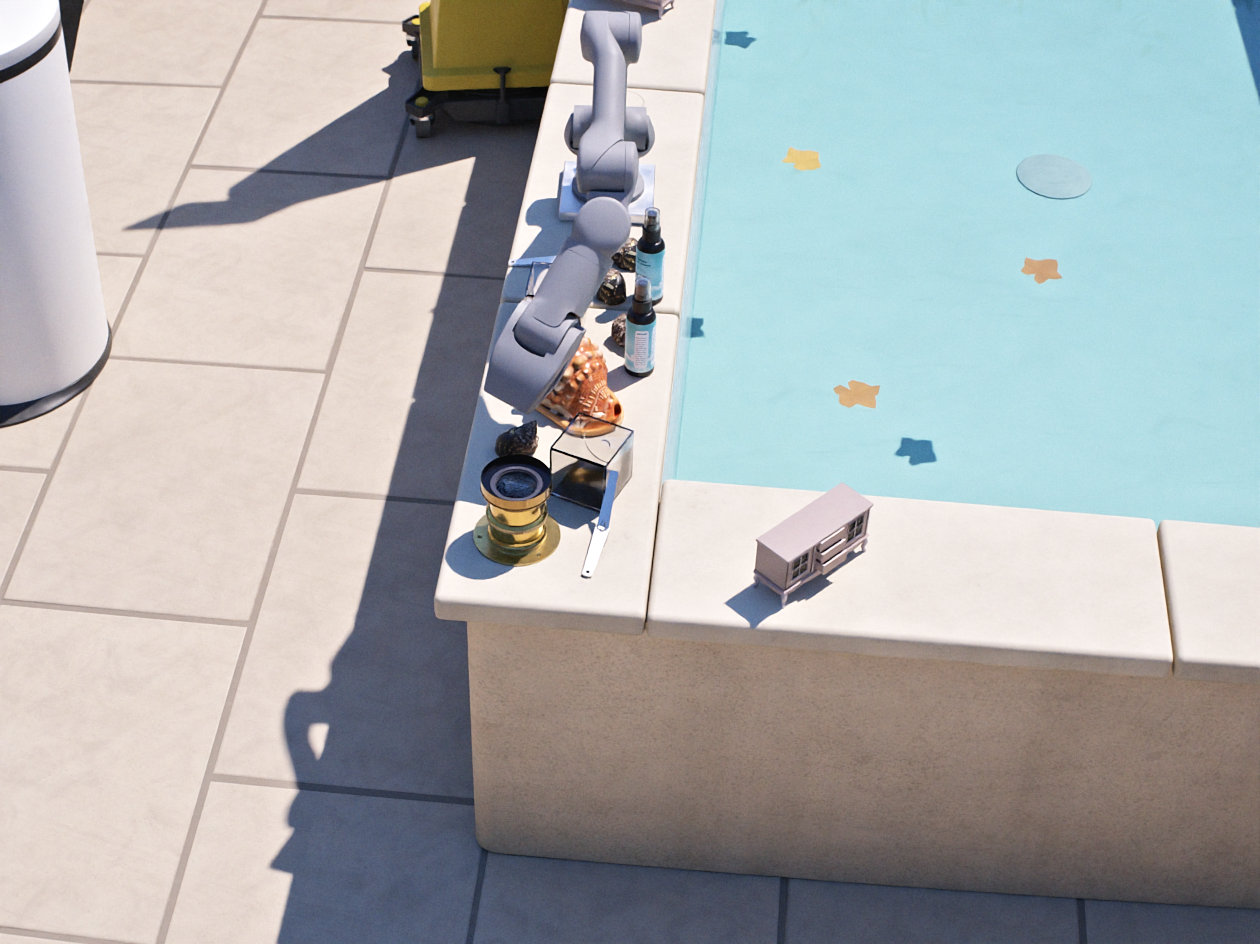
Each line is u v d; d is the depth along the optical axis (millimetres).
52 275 3324
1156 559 2531
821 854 2761
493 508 2466
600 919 2747
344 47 4352
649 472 2613
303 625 3121
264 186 3963
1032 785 2630
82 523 3264
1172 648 2446
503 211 3918
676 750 2636
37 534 3242
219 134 4093
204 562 3209
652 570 2498
